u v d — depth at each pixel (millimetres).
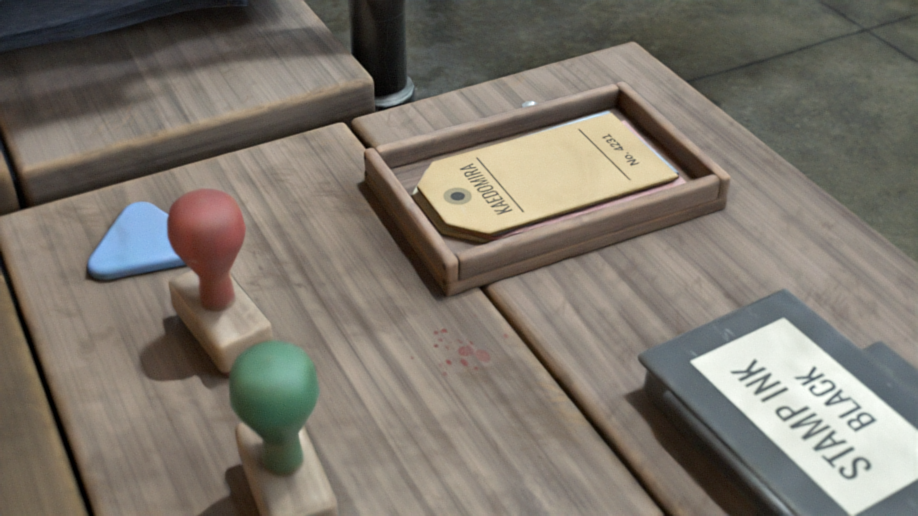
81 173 490
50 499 349
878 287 425
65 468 359
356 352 398
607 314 413
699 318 412
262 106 516
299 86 528
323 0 2354
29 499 349
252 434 346
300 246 441
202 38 561
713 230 450
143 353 397
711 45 2226
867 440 346
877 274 431
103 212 456
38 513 345
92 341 401
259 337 383
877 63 2178
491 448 366
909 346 402
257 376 308
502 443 367
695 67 2163
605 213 432
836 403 358
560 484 355
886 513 326
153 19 575
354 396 382
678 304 418
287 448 328
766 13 2324
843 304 418
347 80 532
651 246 442
